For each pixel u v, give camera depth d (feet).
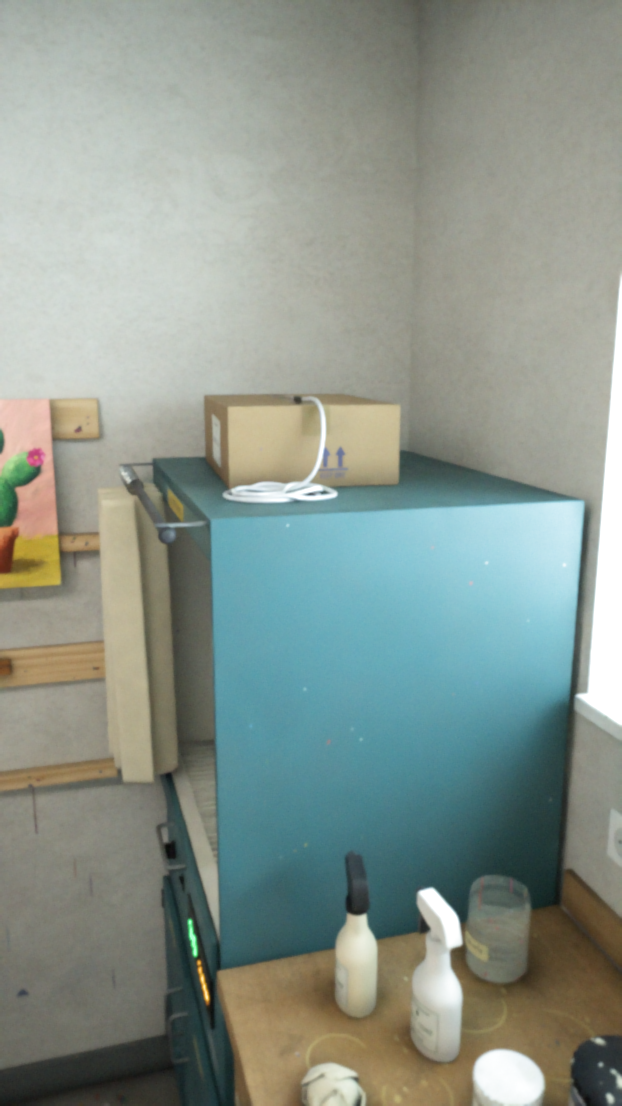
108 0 5.636
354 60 6.149
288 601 4.168
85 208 5.870
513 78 5.048
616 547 4.552
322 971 4.466
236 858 4.397
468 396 5.851
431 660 4.463
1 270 5.809
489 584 4.460
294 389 6.551
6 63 5.552
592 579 4.603
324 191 6.291
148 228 6.010
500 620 4.527
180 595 6.493
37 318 5.937
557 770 4.848
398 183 6.429
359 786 4.508
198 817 5.679
